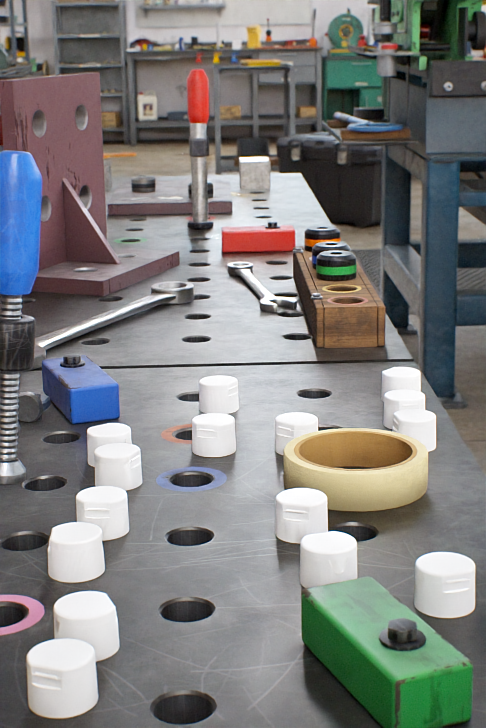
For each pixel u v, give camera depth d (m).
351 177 7.326
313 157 7.476
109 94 12.527
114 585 0.711
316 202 2.187
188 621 0.698
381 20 3.938
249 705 0.584
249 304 1.410
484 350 4.603
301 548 0.702
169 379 1.120
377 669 0.559
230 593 0.699
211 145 12.416
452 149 3.880
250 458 0.913
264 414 1.015
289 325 1.309
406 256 4.560
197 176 1.913
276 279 1.566
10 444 0.806
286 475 0.843
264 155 8.446
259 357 1.187
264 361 1.173
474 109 3.851
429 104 3.844
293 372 1.134
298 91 13.080
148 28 12.881
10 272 0.773
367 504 0.810
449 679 0.555
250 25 12.681
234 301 1.426
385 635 0.579
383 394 1.041
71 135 1.574
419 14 3.942
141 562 0.741
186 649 0.637
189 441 0.952
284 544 0.763
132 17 12.850
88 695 0.581
